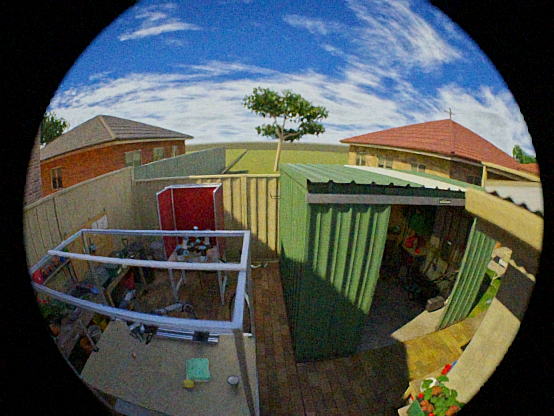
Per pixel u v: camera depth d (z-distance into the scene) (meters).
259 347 2.761
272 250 4.980
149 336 1.297
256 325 3.177
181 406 1.091
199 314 3.292
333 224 1.994
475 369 0.665
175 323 0.725
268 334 3.008
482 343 0.688
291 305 2.978
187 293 3.774
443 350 2.327
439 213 3.768
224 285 3.742
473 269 2.444
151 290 3.701
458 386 0.736
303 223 2.204
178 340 1.732
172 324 0.724
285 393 2.060
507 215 0.427
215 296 3.779
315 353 2.497
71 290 1.956
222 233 1.568
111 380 1.083
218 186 3.303
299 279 2.394
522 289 0.515
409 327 2.948
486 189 0.608
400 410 0.918
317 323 2.309
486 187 0.615
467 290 2.541
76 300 0.693
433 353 2.333
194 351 1.647
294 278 2.824
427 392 0.771
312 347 2.442
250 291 1.734
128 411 1.232
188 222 3.724
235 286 4.113
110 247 3.246
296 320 2.571
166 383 1.259
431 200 1.994
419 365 2.201
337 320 2.348
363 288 2.246
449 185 2.142
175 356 1.550
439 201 2.007
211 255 3.560
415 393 1.379
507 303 0.594
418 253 4.127
